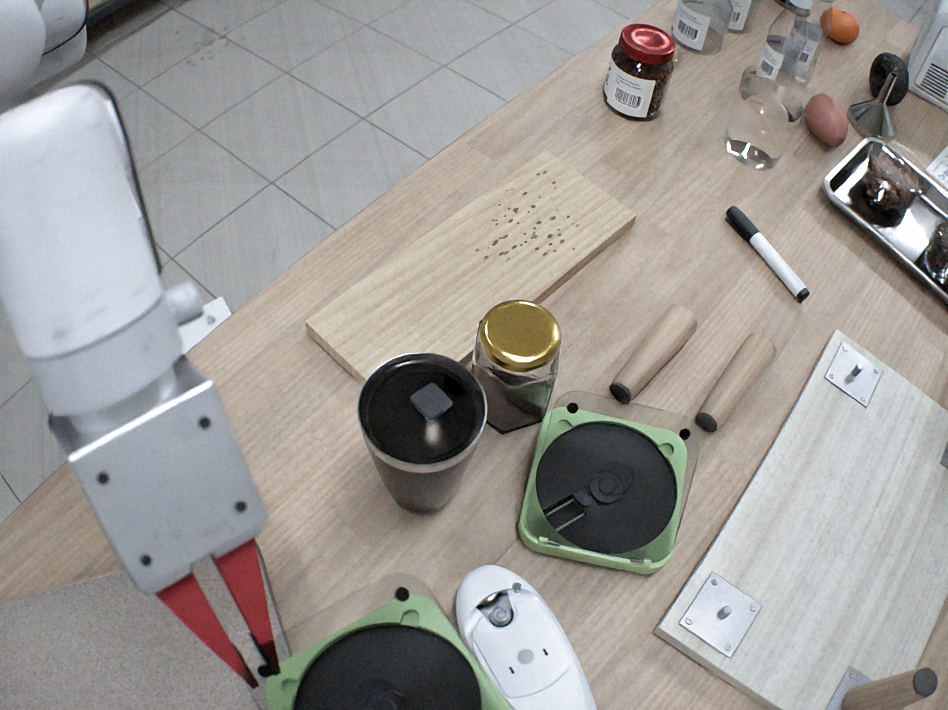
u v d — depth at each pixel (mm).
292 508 677
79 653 559
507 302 665
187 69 2275
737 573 643
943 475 696
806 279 836
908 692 488
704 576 641
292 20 2414
